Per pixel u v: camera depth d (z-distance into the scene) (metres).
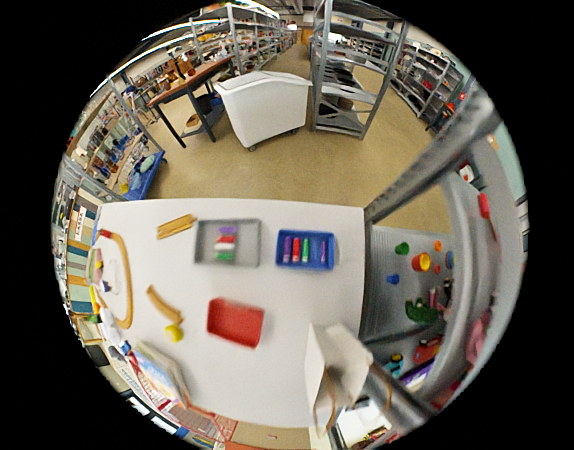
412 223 1.111
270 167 1.255
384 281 0.478
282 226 0.340
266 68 2.278
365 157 1.303
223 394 0.202
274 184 1.206
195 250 0.301
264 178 1.224
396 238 0.523
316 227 0.339
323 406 0.103
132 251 0.318
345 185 1.205
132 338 0.217
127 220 0.351
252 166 1.262
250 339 0.265
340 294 0.298
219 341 0.263
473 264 0.104
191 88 0.725
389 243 0.518
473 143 0.054
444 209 1.159
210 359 0.244
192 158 1.330
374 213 0.360
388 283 0.473
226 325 0.273
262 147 1.328
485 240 0.113
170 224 0.331
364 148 1.341
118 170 0.646
